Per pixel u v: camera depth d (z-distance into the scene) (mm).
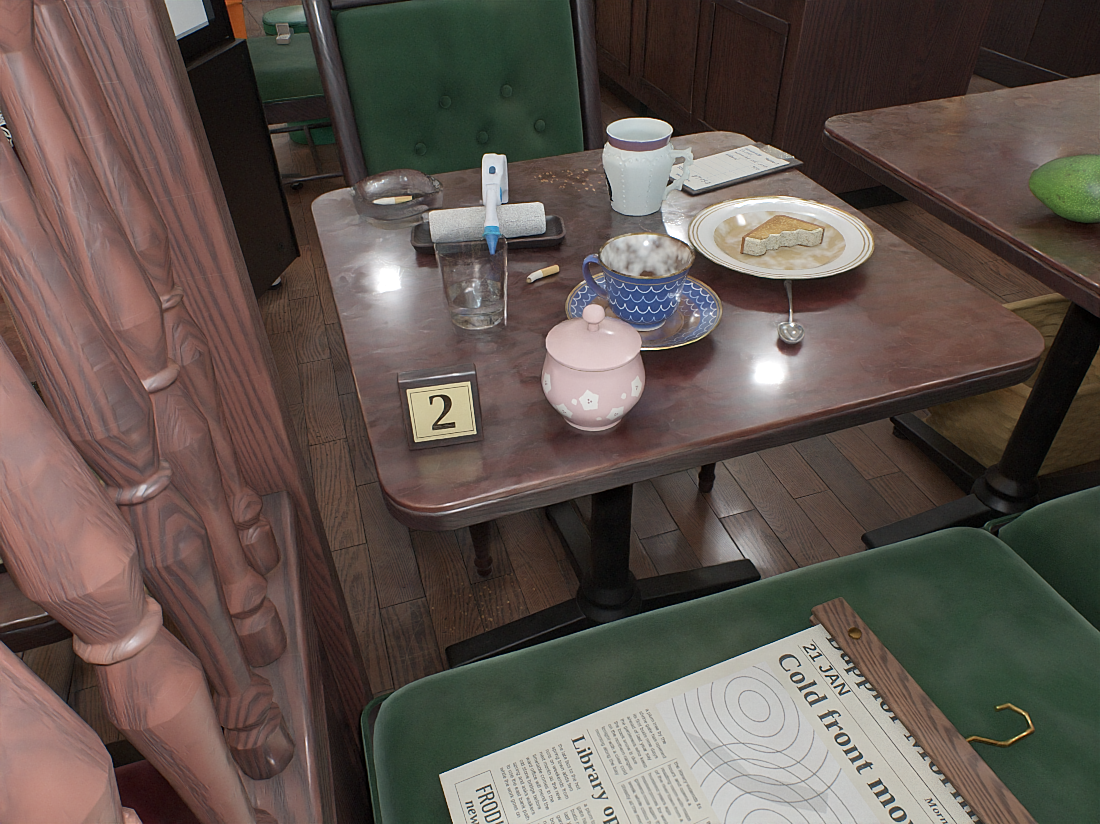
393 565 1373
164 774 311
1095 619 808
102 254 337
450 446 631
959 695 695
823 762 638
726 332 746
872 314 762
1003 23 3132
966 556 814
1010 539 897
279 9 2766
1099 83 1239
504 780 636
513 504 603
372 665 1222
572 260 861
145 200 407
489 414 661
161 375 381
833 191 2276
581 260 861
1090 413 1397
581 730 666
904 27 2041
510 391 685
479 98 1342
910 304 774
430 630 1268
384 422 657
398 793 659
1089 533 837
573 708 694
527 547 1396
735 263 806
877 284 805
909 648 733
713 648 738
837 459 1549
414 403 612
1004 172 1002
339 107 1275
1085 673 710
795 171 1026
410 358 727
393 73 1274
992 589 781
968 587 783
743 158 1052
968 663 719
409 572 1360
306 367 1834
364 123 1299
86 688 1208
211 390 479
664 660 730
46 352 276
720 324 756
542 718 687
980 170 1009
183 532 342
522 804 621
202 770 315
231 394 580
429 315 783
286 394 1757
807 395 669
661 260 748
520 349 733
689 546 1388
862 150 1079
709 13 2337
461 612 1293
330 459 1588
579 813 614
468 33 1299
